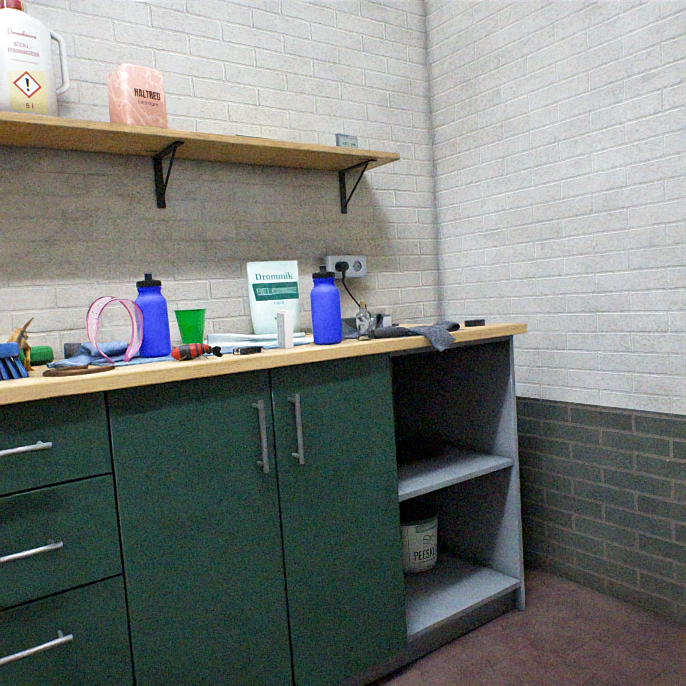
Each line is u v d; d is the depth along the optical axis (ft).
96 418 3.785
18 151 5.215
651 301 5.818
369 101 7.347
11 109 4.666
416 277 7.853
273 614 4.544
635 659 5.381
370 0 7.317
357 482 4.963
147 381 3.895
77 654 3.756
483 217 7.373
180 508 4.110
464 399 6.675
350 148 6.322
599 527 6.517
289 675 4.638
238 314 6.431
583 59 6.129
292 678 4.685
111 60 5.632
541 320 6.848
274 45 6.594
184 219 6.069
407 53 7.670
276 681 4.574
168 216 5.975
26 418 3.561
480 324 6.035
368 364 4.996
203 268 6.196
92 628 3.803
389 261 7.589
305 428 4.663
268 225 6.608
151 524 4.000
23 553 3.454
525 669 5.346
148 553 3.993
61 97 5.397
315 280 4.913
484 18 7.065
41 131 4.836
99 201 5.603
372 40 7.350
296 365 4.603
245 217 6.449
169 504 4.066
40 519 3.617
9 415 3.510
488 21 7.023
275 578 4.546
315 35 6.887
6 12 4.655
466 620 5.972
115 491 3.895
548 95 6.490
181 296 6.071
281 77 6.653
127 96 5.172
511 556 6.357
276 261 6.296
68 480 3.703
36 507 3.603
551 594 6.605
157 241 5.919
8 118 4.533
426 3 7.774
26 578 3.582
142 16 5.783
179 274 6.054
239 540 4.368
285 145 5.881
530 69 6.637
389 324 6.704
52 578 3.663
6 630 3.529
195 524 4.174
